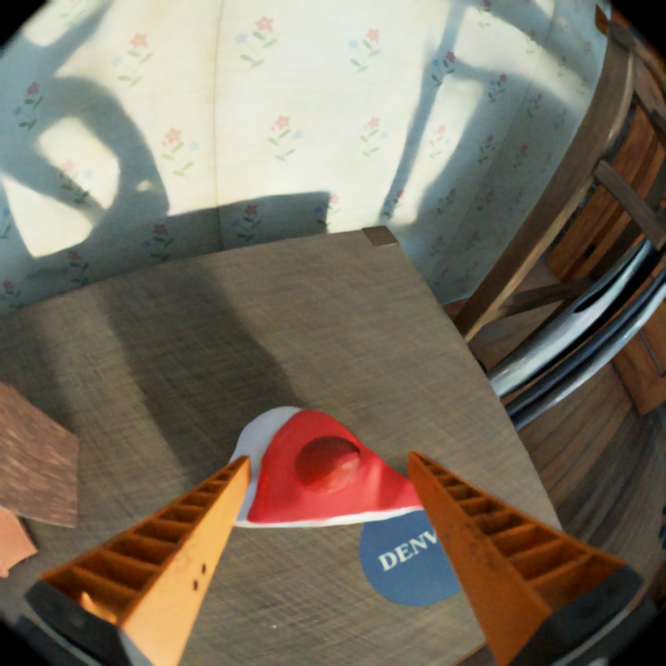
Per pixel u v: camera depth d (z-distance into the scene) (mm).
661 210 127
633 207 156
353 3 187
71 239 275
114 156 234
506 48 260
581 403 1049
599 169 175
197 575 63
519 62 283
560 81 319
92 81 154
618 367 1186
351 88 283
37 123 146
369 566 162
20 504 83
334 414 216
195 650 109
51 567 107
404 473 200
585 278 485
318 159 351
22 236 227
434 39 244
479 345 1110
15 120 118
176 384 206
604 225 1116
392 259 312
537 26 209
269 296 261
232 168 315
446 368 252
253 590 144
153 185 285
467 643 129
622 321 269
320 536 170
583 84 322
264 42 205
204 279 260
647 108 105
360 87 284
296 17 190
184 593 54
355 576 158
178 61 187
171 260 379
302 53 229
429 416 226
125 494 159
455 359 258
